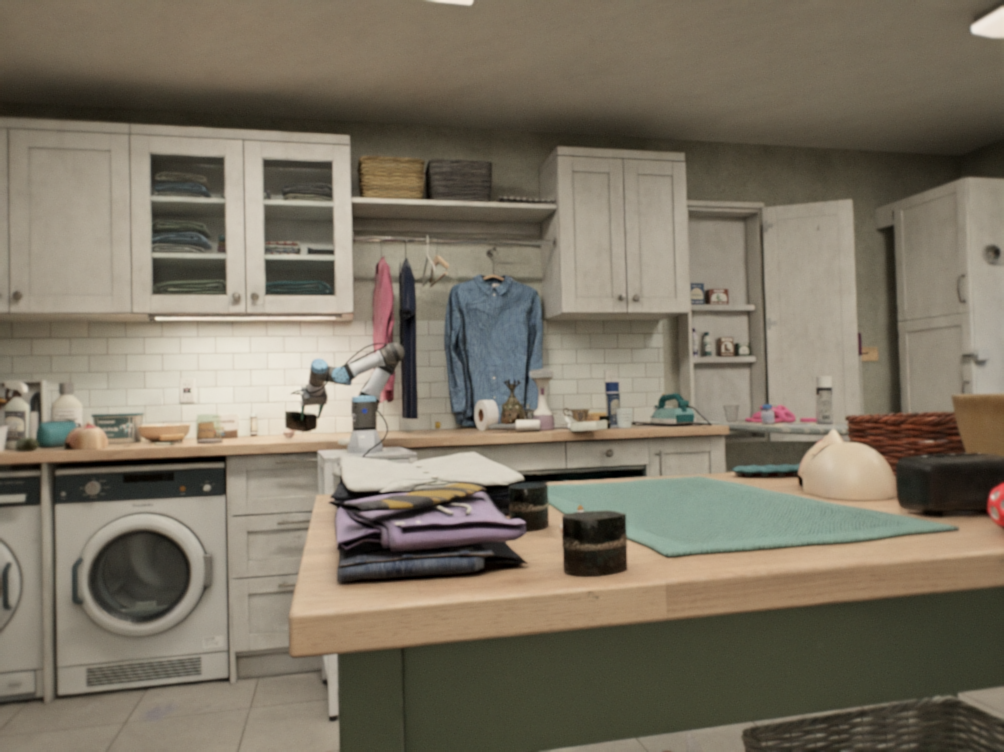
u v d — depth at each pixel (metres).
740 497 1.204
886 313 4.216
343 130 3.561
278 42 2.766
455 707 0.707
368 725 0.678
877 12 2.661
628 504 1.155
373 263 3.574
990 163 4.163
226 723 2.462
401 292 3.258
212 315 3.139
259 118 3.475
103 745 2.326
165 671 2.776
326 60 2.924
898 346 4.227
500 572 0.754
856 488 1.165
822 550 0.816
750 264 3.980
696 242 3.949
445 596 0.669
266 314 3.183
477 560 0.738
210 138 3.118
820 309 3.782
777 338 3.839
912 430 1.408
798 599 0.737
